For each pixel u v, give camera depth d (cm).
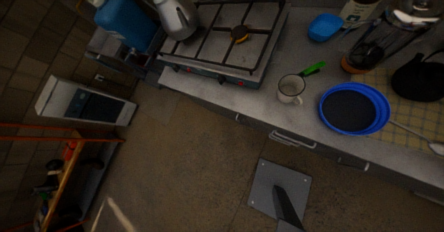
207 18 55.9
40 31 116.2
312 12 48.3
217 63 43.8
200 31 55.4
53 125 148.6
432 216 76.1
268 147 123.8
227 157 135.8
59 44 130.8
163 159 165.1
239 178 126.5
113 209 176.4
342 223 92.3
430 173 28.0
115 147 189.5
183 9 43.9
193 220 132.7
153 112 192.4
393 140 31.8
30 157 138.9
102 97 157.6
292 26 49.9
